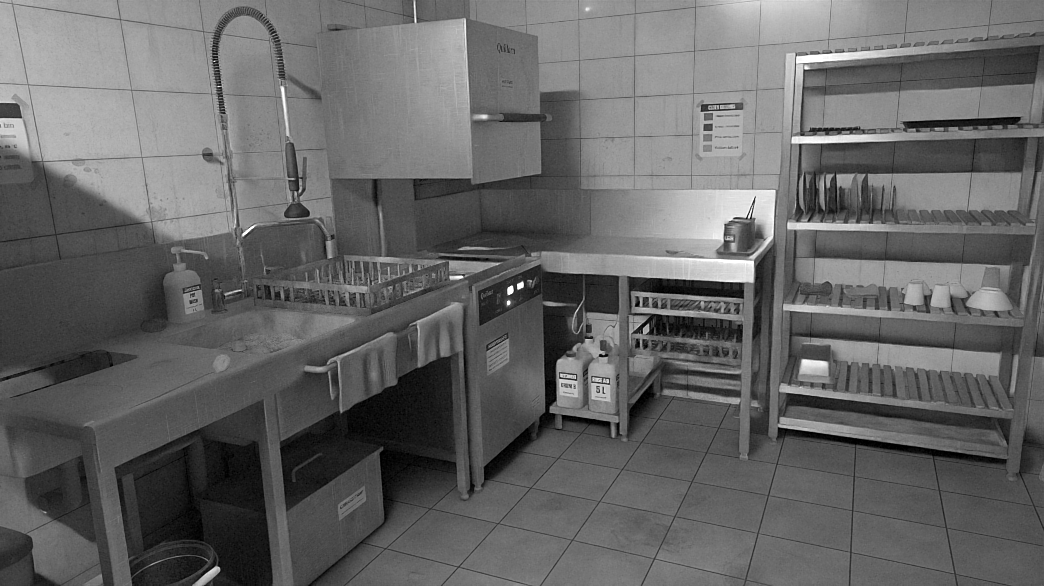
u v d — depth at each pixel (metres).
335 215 3.014
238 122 2.616
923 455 3.222
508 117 2.730
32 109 1.989
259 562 2.320
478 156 2.705
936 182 3.268
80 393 1.714
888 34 3.229
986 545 2.547
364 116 2.823
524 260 3.322
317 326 2.402
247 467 2.569
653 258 3.160
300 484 2.428
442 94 2.659
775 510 2.796
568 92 3.894
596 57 3.791
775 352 3.272
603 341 3.474
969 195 3.226
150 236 2.327
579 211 3.982
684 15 3.566
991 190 3.189
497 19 3.978
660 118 3.717
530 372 3.298
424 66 2.667
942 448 3.074
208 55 2.485
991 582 2.348
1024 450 3.251
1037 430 3.308
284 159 2.829
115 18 2.184
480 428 2.896
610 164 3.878
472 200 4.146
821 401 3.566
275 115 2.774
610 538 2.636
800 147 3.469
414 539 2.672
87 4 2.108
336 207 3.017
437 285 2.686
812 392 3.249
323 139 3.022
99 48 2.145
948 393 3.116
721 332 3.639
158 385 1.749
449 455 2.932
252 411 2.032
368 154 2.852
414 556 2.565
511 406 3.137
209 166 2.514
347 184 3.071
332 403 2.235
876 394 3.134
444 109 2.669
